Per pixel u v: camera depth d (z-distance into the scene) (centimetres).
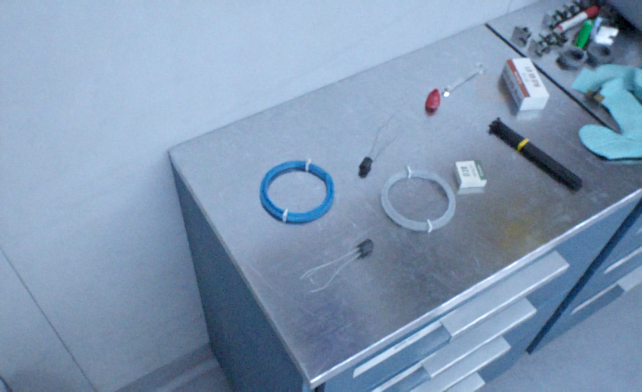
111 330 145.8
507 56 130.2
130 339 153.5
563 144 115.5
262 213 103.9
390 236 101.8
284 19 105.0
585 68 128.3
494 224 103.9
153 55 95.9
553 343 193.9
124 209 117.8
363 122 117.3
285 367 97.6
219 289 123.9
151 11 90.1
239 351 133.8
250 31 102.9
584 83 125.5
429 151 113.4
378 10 116.0
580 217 105.4
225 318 132.5
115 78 95.1
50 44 85.3
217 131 114.8
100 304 135.9
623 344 194.4
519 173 110.9
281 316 92.6
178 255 138.5
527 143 114.0
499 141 115.4
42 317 128.1
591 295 162.9
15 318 123.7
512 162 112.4
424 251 100.3
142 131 106.0
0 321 121.9
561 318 163.1
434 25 128.4
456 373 129.3
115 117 100.6
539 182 109.7
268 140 113.9
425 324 97.2
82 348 144.7
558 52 131.5
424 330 98.4
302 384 91.9
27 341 131.3
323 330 91.4
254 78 111.3
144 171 113.3
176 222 129.4
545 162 111.3
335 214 104.2
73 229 114.2
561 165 111.0
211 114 112.0
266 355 107.8
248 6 98.9
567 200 107.5
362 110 119.3
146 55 95.2
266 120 116.9
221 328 144.2
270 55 109.3
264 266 97.7
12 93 87.6
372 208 105.2
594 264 141.7
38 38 83.8
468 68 127.5
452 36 133.7
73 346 142.1
